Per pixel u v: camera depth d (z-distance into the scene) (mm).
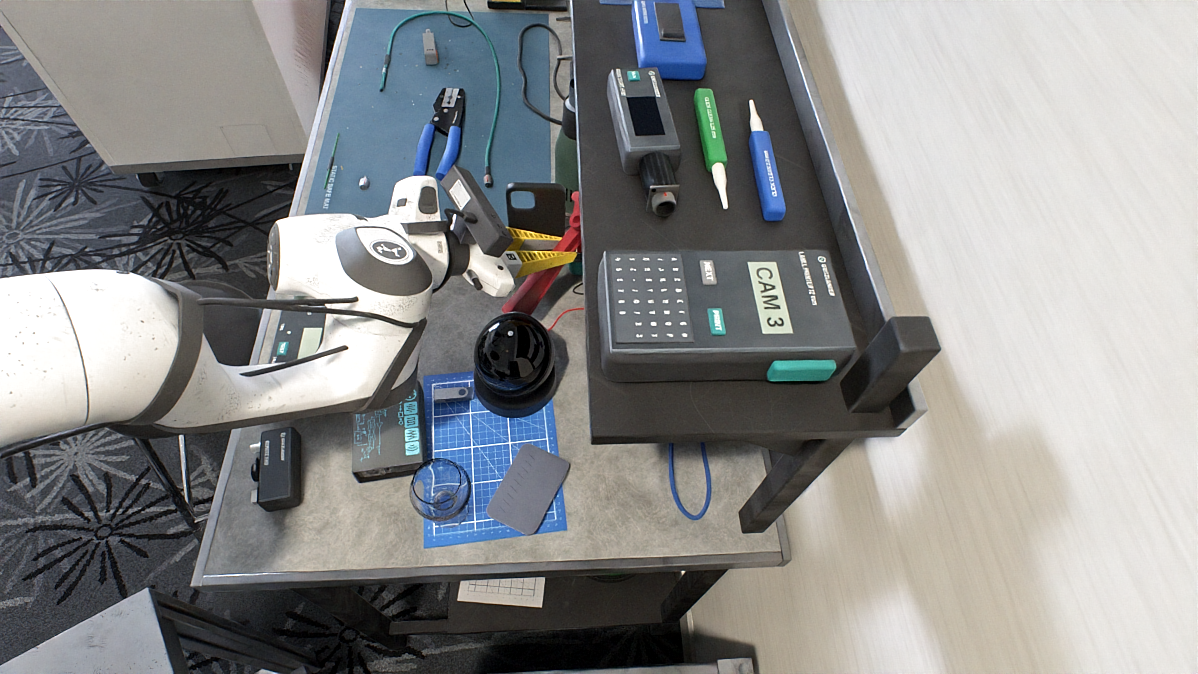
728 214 644
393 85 1247
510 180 1137
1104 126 381
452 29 1352
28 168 2218
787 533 898
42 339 415
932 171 551
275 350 885
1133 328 363
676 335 500
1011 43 456
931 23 550
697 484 871
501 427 891
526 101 1239
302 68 2140
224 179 2253
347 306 619
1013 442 458
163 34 1758
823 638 783
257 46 1830
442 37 1336
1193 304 329
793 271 544
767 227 638
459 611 1390
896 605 616
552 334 979
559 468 850
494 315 990
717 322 508
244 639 1120
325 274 624
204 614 1012
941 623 545
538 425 896
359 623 1209
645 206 642
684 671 896
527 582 1427
